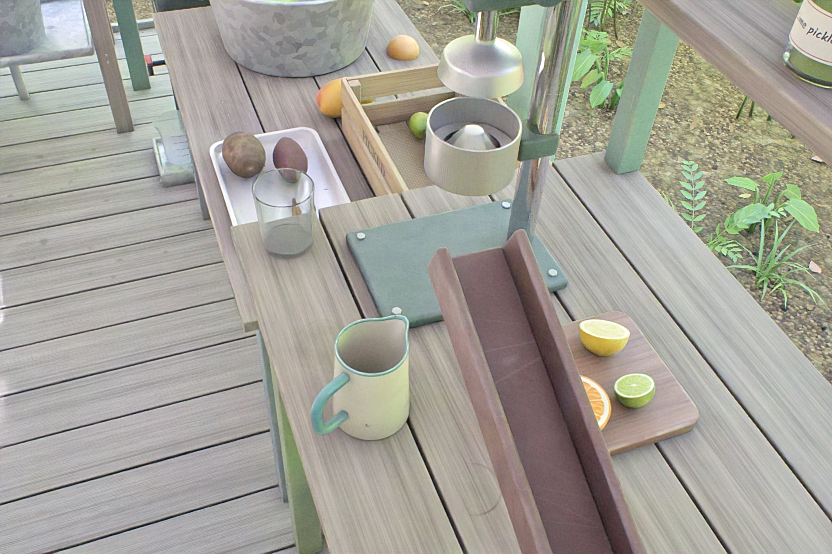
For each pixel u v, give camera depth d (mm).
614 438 820
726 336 950
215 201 1442
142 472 1740
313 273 991
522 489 431
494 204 1074
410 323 924
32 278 2129
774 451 839
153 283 2138
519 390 477
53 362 1937
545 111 865
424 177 1499
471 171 843
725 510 788
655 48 1016
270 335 917
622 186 1144
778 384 903
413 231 1028
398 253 997
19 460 1746
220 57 1790
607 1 3674
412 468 804
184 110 1638
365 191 1483
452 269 469
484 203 1102
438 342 922
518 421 470
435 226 1037
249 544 1636
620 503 439
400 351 819
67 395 1872
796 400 888
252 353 1987
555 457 467
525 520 430
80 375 1914
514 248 492
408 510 771
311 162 1533
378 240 1012
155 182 2434
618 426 830
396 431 830
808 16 652
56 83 2787
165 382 1912
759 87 686
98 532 1639
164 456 1770
